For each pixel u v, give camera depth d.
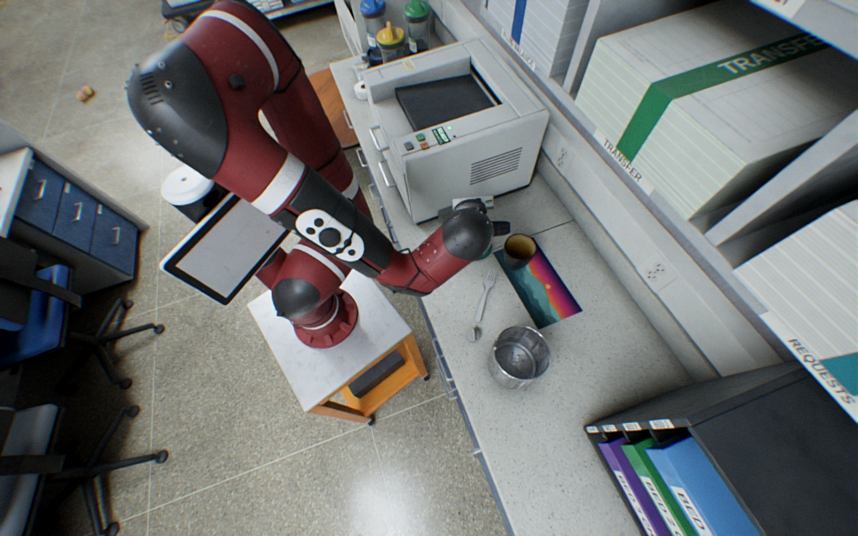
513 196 1.048
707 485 0.419
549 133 0.908
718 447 0.394
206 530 1.471
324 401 0.951
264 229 0.626
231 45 0.371
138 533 1.489
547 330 0.841
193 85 0.334
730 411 0.410
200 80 0.339
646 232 0.708
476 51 0.964
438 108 0.915
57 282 1.535
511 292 0.898
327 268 0.686
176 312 2.000
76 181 1.895
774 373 0.459
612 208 0.775
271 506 1.491
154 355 1.883
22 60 3.657
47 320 1.433
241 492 1.527
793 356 0.555
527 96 0.855
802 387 0.415
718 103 0.294
